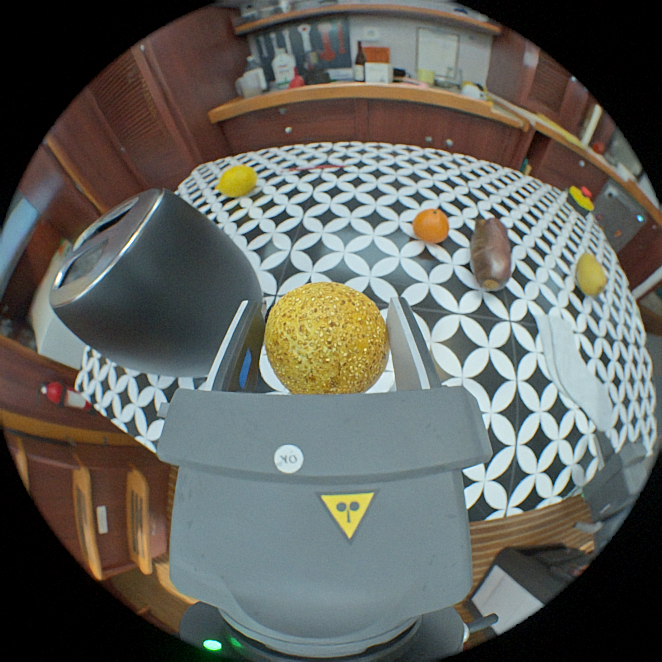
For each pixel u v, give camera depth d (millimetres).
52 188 316
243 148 789
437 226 284
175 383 270
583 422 180
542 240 315
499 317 263
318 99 572
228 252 201
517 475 179
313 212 375
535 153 510
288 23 389
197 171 564
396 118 602
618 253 590
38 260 1176
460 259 307
